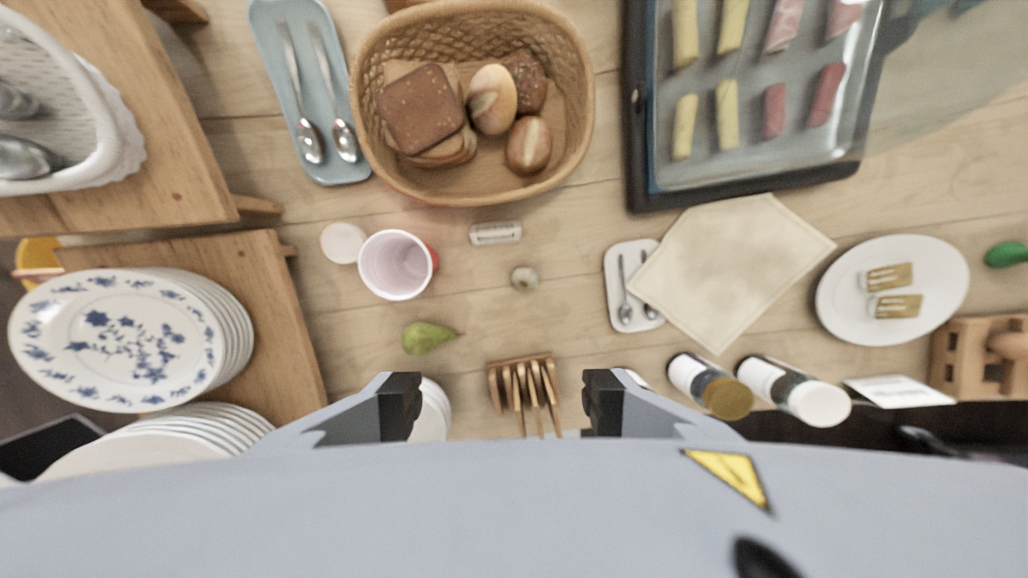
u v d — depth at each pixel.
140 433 0.363
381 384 0.090
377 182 0.444
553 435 0.662
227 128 0.427
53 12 0.313
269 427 0.426
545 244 0.470
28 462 1.199
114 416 1.332
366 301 0.480
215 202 0.344
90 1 0.311
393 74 0.347
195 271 0.402
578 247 0.472
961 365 0.495
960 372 0.498
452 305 0.486
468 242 0.466
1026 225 0.485
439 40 0.383
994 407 1.429
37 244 1.093
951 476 0.051
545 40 0.383
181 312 0.370
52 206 0.344
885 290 0.478
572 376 0.518
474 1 0.345
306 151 0.421
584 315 0.496
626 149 0.427
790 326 0.509
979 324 0.481
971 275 0.498
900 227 0.481
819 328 0.511
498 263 0.474
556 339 0.503
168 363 0.382
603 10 0.411
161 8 0.387
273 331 0.421
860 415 1.433
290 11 0.398
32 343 0.363
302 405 0.445
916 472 0.050
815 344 0.516
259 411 0.444
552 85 0.422
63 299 0.356
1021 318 0.482
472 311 0.489
